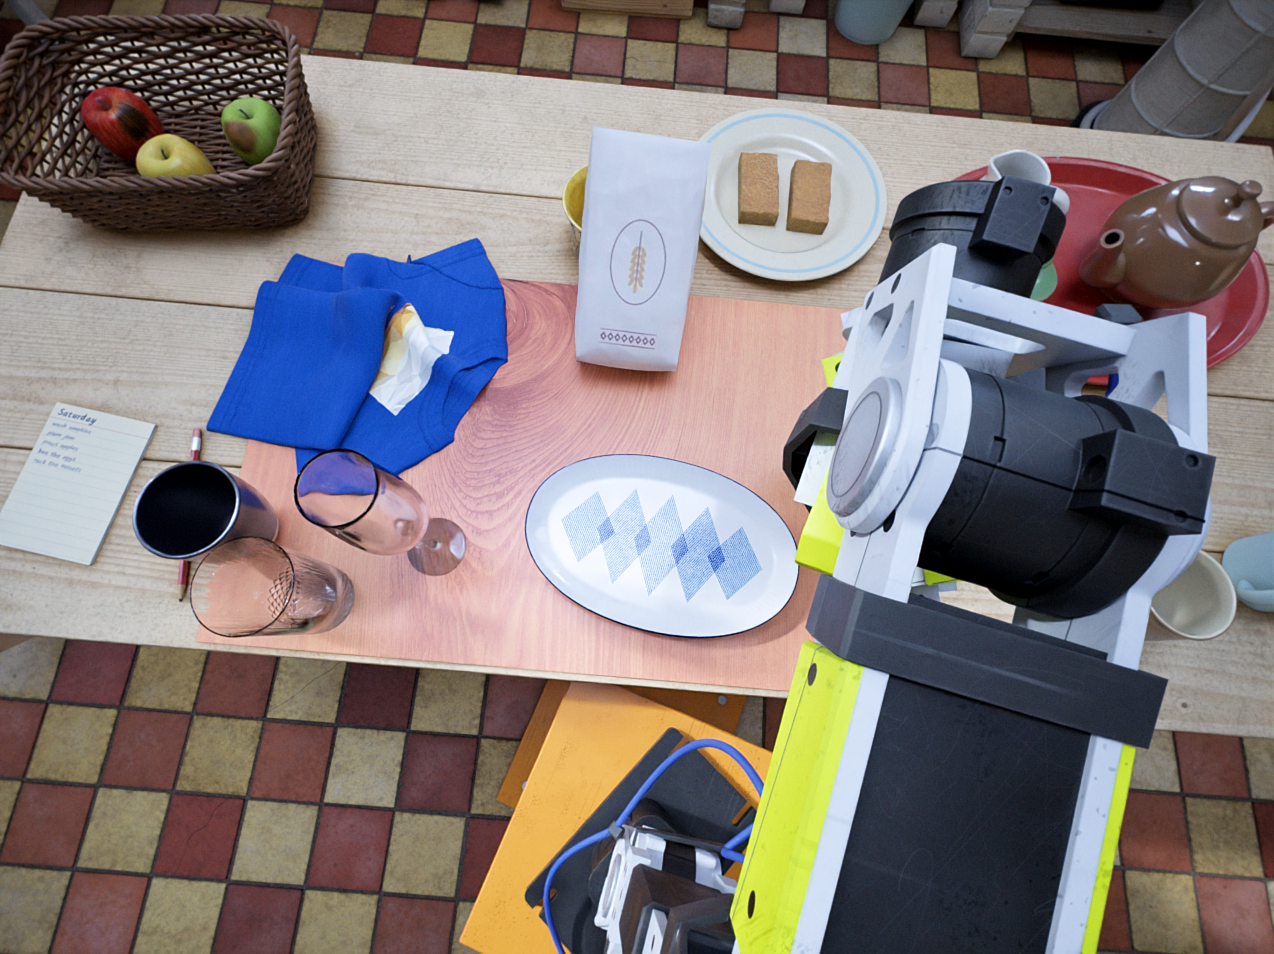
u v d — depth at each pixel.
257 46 0.629
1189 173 0.718
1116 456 0.128
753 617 0.547
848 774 0.137
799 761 0.150
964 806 0.138
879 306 0.196
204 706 1.248
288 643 0.541
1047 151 0.720
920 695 0.141
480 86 0.716
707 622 0.547
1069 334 0.177
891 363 0.175
